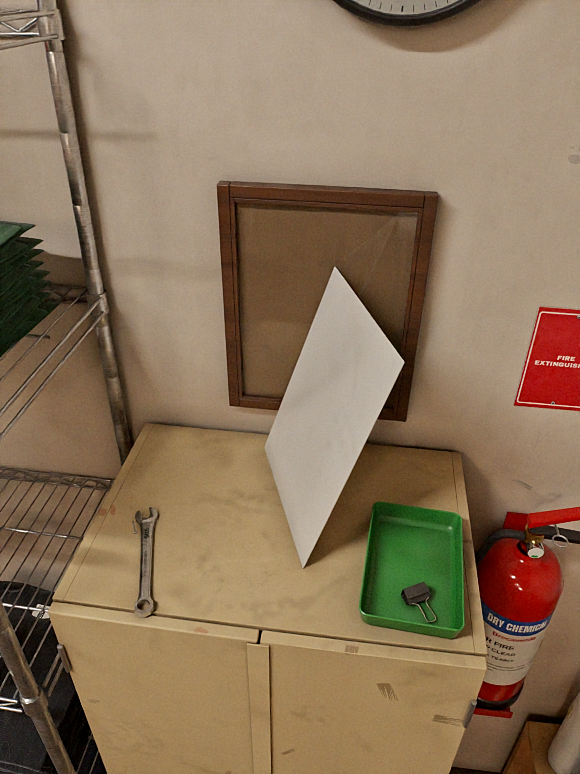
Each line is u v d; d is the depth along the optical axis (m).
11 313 0.823
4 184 0.903
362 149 0.808
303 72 0.766
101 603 0.793
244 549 0.871
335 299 0.870
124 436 1.117
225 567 0.845
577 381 0.955
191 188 0.869
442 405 1.017
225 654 0.780
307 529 0.847
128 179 0.874
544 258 0.856
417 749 0.852
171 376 1.059
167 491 0.966
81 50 0.785
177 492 0.964
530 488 1.090
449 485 0.983
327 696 0.803
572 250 0.844
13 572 1.448
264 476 0.997
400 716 0.808
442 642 0.752
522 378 0.966
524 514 1.122
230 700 0.843
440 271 0.888
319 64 0.758
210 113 0.809
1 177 0.898
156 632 0.773
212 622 0.778
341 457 0.785
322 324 0.899
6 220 0.936
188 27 0.754
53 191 0.899
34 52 0.794
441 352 0.962
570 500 1.093
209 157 0.841
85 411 1.131
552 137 0.768
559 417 0.999
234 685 0.819
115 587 0.814
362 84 0.764
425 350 0.964
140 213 0.901
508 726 1.534
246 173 0.847
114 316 1.007
